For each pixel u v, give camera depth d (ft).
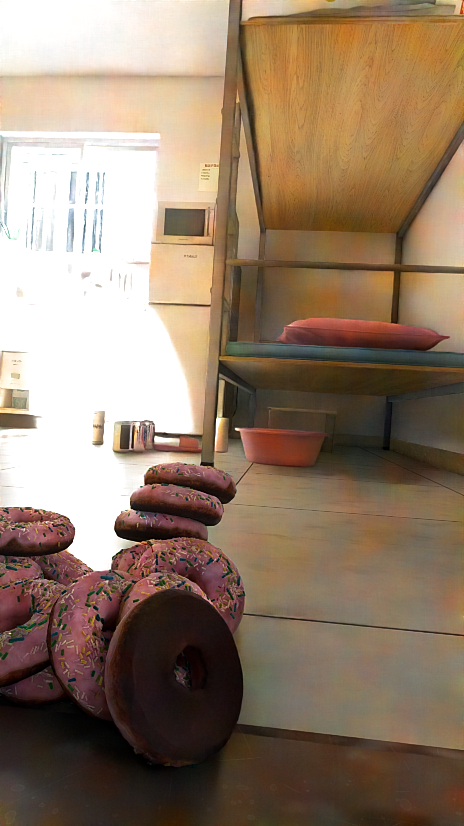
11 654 1.020
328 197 10.111
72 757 0.934
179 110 12.712
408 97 6.848
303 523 3.145
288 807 0.846
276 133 7.925
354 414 12.300
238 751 0.978
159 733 0.874
